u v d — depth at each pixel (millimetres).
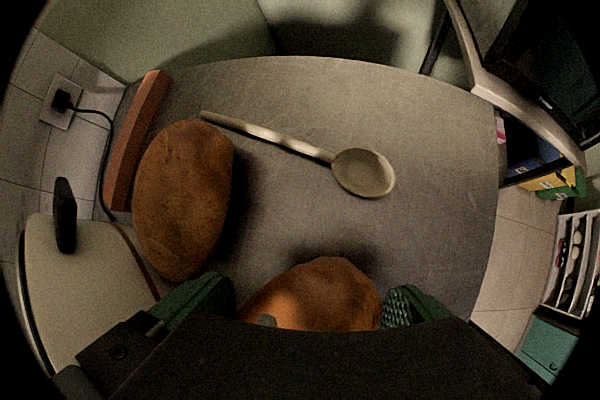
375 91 143
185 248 103
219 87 183
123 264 93
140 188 89
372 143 138
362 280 75
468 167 117
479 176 113
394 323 68
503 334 580
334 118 148
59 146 140
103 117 233
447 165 122
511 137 599
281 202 147
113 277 78
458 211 115
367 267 126
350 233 133
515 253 689
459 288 105
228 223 155
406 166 130
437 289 110
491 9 117
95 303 52
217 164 120
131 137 187
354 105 145
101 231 99
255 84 171
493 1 100
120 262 92
